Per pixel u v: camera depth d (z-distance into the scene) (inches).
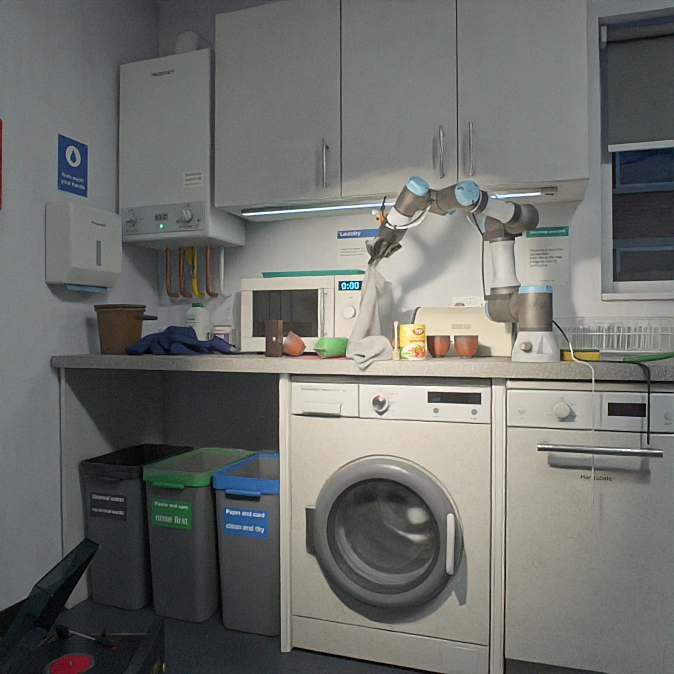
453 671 65.64
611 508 59.08
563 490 60.56
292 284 79.76
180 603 79.54
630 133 83.57
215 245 97.49
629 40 83.67
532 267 84.33
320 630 70.76
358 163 79.07
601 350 70.61
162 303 104.51
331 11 80.13
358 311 76.81
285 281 80.09
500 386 63.37
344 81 79.61
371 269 70.56
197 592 78.63
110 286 88.17
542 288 62.71
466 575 65.04
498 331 74.90
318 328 78.64
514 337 73.82
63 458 82.53
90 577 86.76
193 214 88.58
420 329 66.78
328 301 78.13
